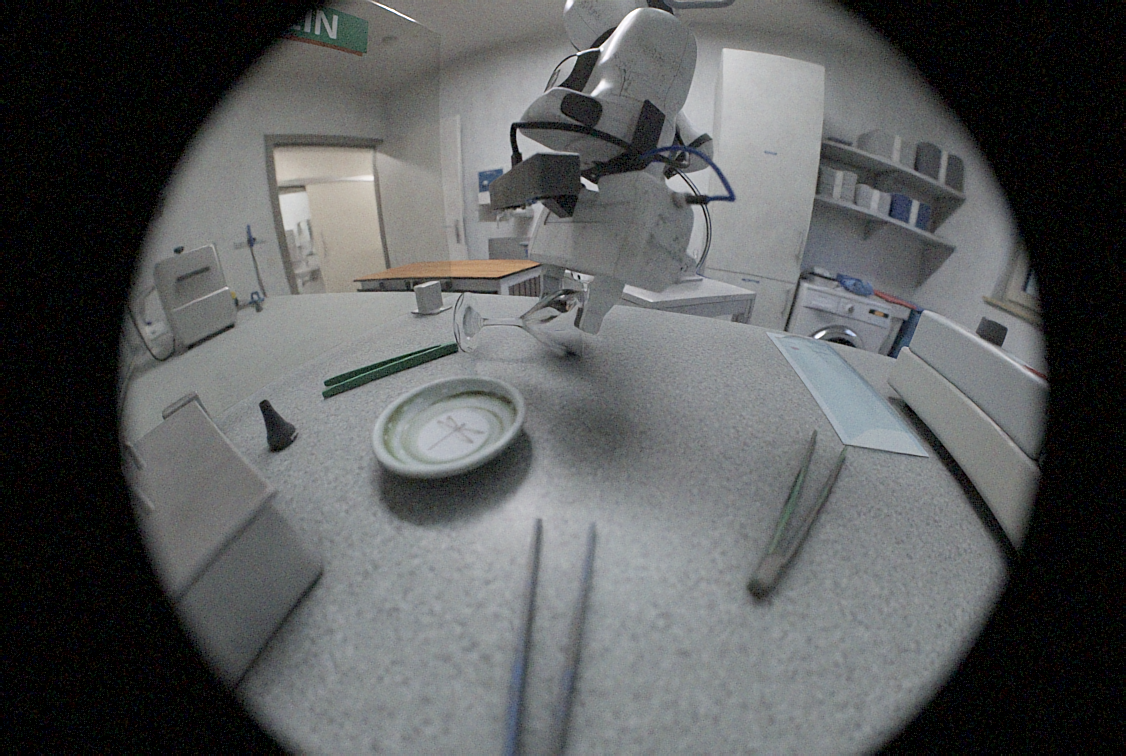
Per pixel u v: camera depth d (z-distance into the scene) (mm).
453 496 143
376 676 66
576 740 58
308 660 62
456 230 2187
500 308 439
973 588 64
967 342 127
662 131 185
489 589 103
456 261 1773
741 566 110
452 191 2021
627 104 169
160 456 68
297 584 80
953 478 131
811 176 1056
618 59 159
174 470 65
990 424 100
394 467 128
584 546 123
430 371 261
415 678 69
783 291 1406
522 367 269
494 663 79
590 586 107
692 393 235
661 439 186
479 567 111
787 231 1246
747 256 1388
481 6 919
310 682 55
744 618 90
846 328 1293
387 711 57
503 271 1309
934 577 79
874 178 1184
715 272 1490
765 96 926
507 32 1238
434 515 132
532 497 146
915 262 1307
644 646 86
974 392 118
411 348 309
